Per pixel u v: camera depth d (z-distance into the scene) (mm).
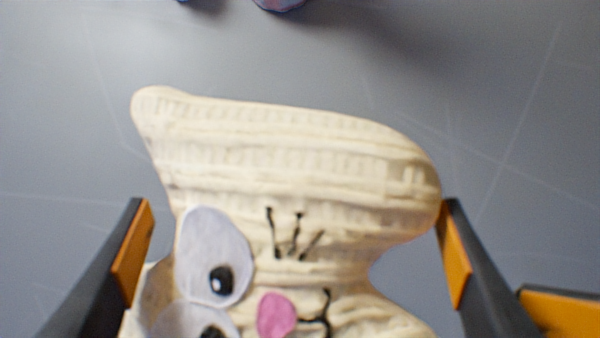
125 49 418
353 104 399
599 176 379
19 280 413
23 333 410
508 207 384
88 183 413
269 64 407
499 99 390
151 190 408
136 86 415
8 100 424
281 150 113
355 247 112
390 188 110
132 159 412
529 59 390
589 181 380
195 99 123
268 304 109
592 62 385
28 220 416
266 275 109
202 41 413
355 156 111
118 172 412
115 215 410
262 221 110
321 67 403
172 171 119
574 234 378
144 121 121
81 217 412
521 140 386
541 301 105
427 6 399
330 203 110
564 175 382
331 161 111
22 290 412
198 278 113
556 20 390
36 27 427
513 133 387
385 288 387
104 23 422
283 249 110
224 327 111
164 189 408
